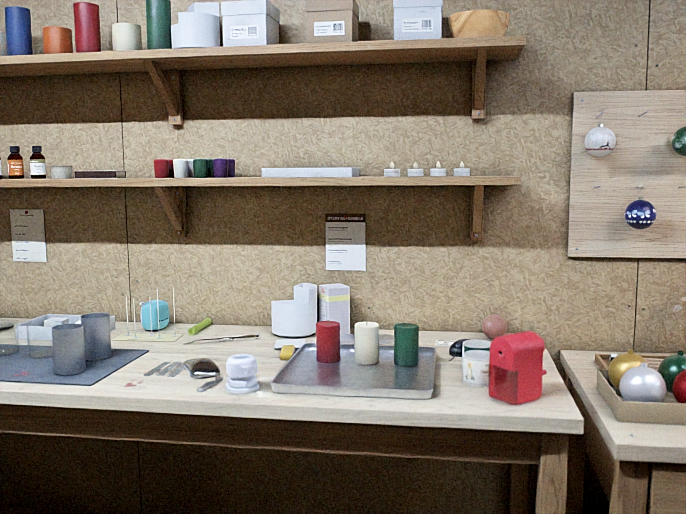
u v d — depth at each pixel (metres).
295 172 1.596
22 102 1.841
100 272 1.870
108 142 1.817
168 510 1.934
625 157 1.605
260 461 1.869
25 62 1.611
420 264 1.729
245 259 1.800
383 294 1.754
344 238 1.747
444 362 1.456
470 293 1.718
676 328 1.651
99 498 1.964
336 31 1.530
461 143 1.674
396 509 1.825
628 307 1.662
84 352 1.394
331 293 1.674
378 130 1.701
